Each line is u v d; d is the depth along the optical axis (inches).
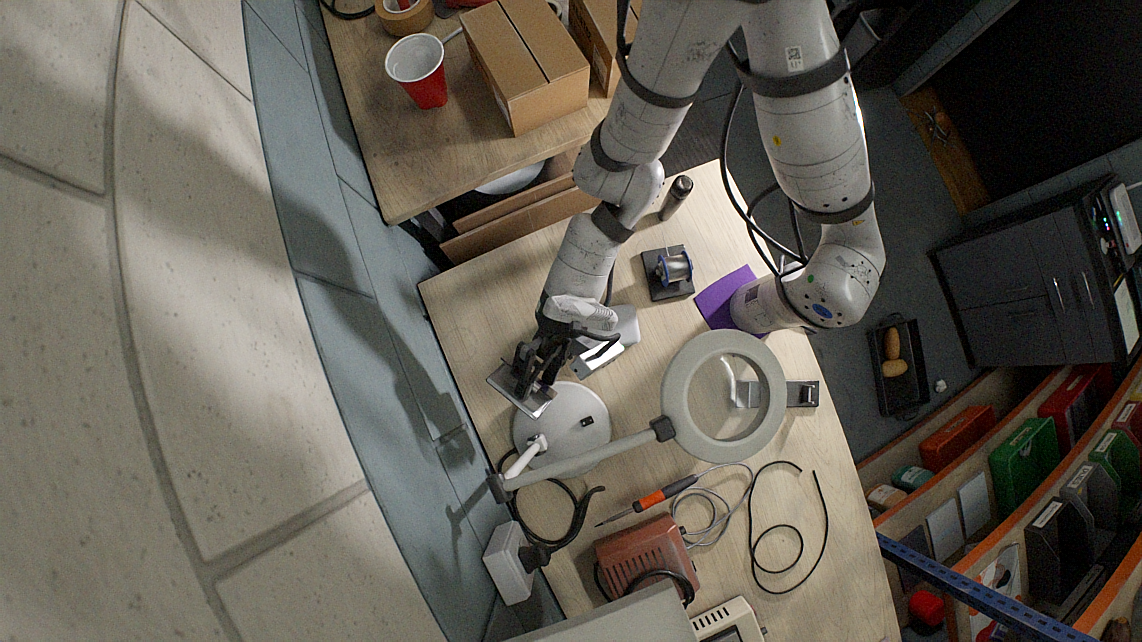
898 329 61.38
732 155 64.07
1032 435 38.19
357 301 19.63
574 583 29.33
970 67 55.27
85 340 5.45
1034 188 46.22
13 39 3.79
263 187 14.22
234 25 14.74
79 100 5.98
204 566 6.33
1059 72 38.92
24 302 4.25
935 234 63.02
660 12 10.49
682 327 31.01
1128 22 22.84
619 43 13.50
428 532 16.39
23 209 4.42
